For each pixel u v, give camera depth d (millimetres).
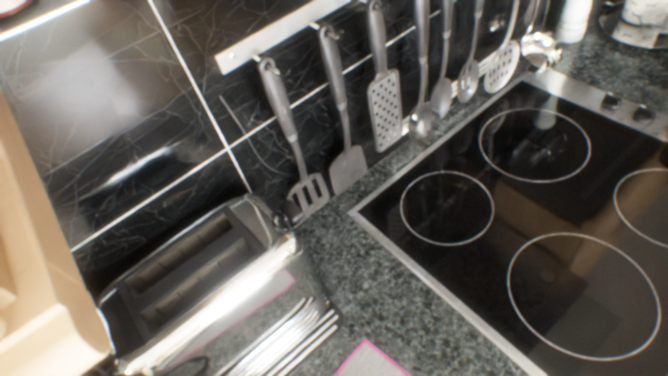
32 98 391
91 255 524
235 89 529
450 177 781
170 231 586
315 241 747
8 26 312
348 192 806
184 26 445
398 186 789
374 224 744
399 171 811
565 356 557
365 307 653
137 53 429
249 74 530
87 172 463
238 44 492
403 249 702
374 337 621
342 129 708
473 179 769
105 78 422
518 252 662
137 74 441
